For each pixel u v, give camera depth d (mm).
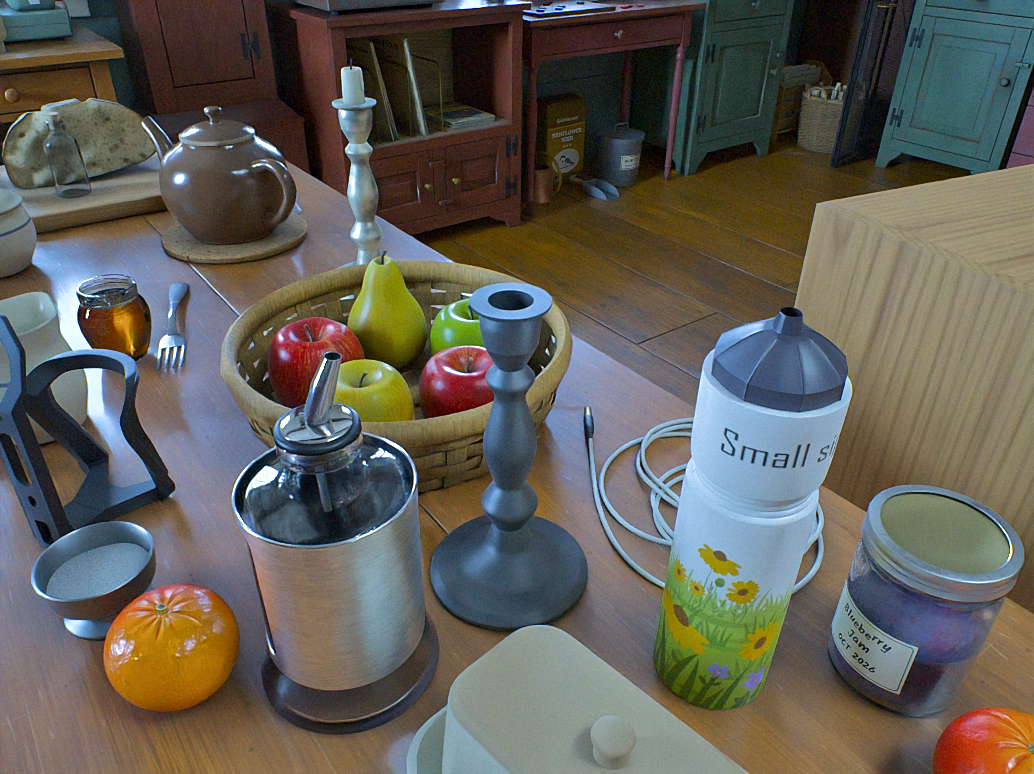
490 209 2948
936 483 660
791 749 403
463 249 2864
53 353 591
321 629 373
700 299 2540
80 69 1976
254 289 848
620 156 3395
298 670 394
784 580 374
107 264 899
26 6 2003
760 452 329
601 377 704
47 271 882
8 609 475
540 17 2766
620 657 450
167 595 413
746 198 3359
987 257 610
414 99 2646
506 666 366
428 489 564
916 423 664
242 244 929
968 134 3390
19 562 508
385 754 399
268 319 668
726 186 3488
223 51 2360
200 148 875
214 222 891
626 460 604
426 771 380
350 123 757
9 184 1061
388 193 2662
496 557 481
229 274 880
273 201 912
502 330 397
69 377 603
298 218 1001
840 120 3614
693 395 2062
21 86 1919
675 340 2309
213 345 746
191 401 666
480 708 347
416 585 402
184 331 768
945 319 617
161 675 387
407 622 401
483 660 369
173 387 684
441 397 573
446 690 431
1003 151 3296
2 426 465
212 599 420
